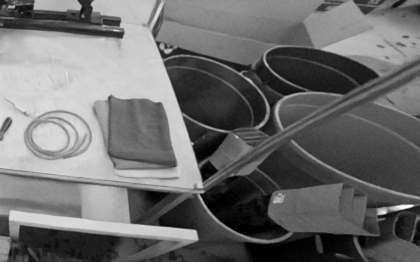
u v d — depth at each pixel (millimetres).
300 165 1044
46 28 1256
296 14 1923
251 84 1268
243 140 1023
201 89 1513
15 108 973
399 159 1130
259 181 1164
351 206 826
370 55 2345
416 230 899
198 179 775
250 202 1126
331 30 1727
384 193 913
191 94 1574
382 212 1491
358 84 1359
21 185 1450
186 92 1585
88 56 1143
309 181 1051
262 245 1395
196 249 1401
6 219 1573
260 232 1100
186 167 802
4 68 1108
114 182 789
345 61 1404
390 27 2586
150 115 898
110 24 1285
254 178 1179
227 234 1035
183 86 1567
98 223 677
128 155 791
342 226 824
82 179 803
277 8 1943
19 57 1149
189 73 1490
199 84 1504
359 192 864
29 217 696
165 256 1392
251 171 1073
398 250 882
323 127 1296
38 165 831
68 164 829
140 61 1119
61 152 855
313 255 1084
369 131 1195
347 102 420
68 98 994
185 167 802
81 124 919
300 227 923
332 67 1447
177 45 2101
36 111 961
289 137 507
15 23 1259
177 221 1304
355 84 1366
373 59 2309
